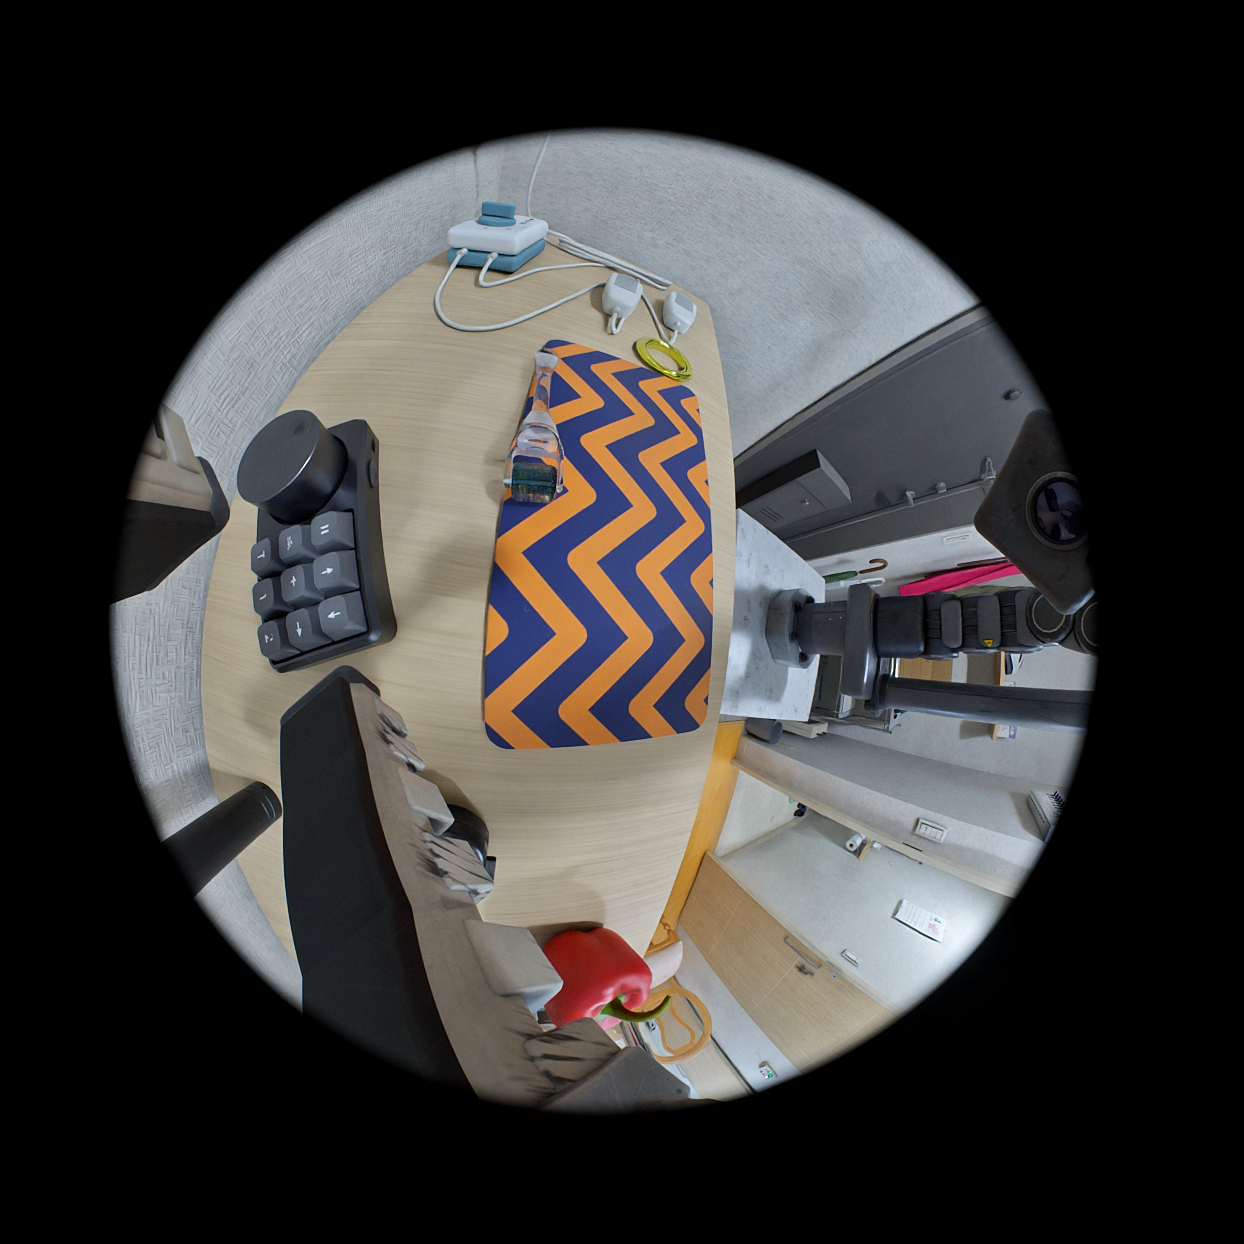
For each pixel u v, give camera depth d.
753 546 0.417
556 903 0.113
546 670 0.117
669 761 0.144
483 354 0.109
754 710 0.404
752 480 0.828
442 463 0.104
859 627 0.266
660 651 0.139
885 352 0.161
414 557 0.100
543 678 0.116
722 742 1.381
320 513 0.068
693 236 0.118
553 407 0.122
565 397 0.124
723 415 0.181
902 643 0.215
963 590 0.600
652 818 0.139
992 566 0.399
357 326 0.071
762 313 0.207
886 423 0.362
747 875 1.182
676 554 0.146
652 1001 0.579
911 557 0.695
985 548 0.381
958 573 0.555
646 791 0.138
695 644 0.148
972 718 0.126
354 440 0.072
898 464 0.456
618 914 0.128
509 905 0.103
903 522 0.599
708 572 0.154
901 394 0.265
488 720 0.106
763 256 0.118
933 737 0.788
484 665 0.111
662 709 0.139
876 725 1.182
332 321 0.058
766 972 0.529
